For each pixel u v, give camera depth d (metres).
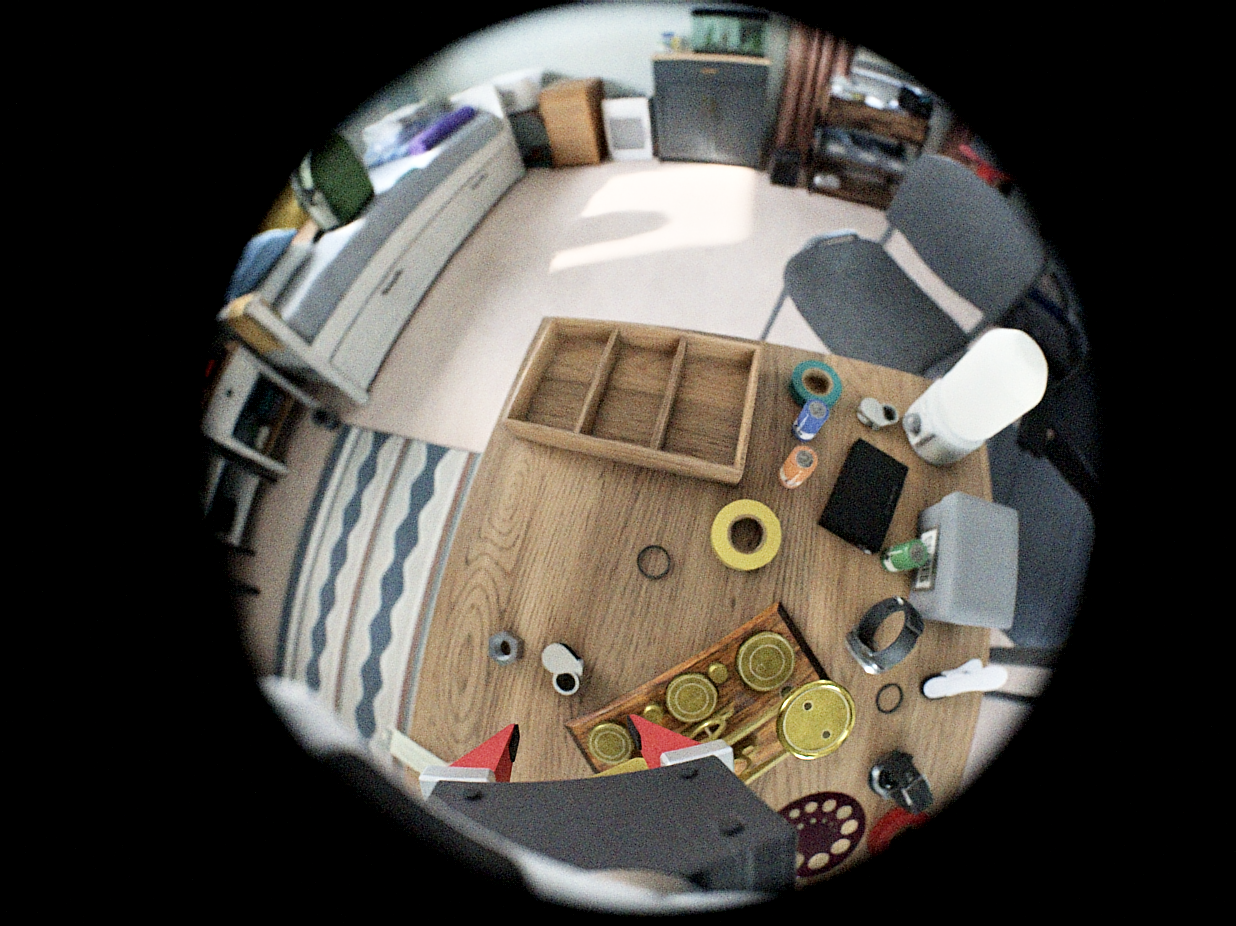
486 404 1.315
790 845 0.054
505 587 0.331
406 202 1.290
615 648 0.304
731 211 1.684
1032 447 0.391
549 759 0.264
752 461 0.361
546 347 0.401
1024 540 0.533
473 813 0.066
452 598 0.329
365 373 1.354
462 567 0.341
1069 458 0.749
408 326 1.557
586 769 0.259
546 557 0.340
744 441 0.327
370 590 1.059
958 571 0.235
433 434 1.288
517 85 1.467
